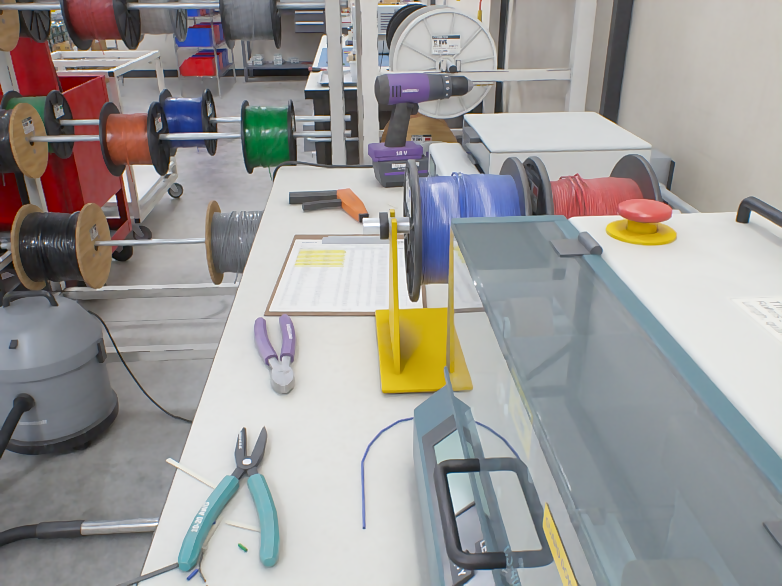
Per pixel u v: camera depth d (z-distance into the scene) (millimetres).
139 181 3934
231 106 7395
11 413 1878
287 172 1627
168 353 2330
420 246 714
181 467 663
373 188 1503
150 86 8687
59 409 1993
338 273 1074
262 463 669
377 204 1401
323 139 2816
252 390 785
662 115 1386
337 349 868
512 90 2648
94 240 2423
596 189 762
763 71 1048
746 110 1094
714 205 1198
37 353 1913
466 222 555
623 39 1535
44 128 2241
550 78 1663
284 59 9399
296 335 902
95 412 2086
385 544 574
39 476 2007
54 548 1758
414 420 635
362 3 1561
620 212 516
